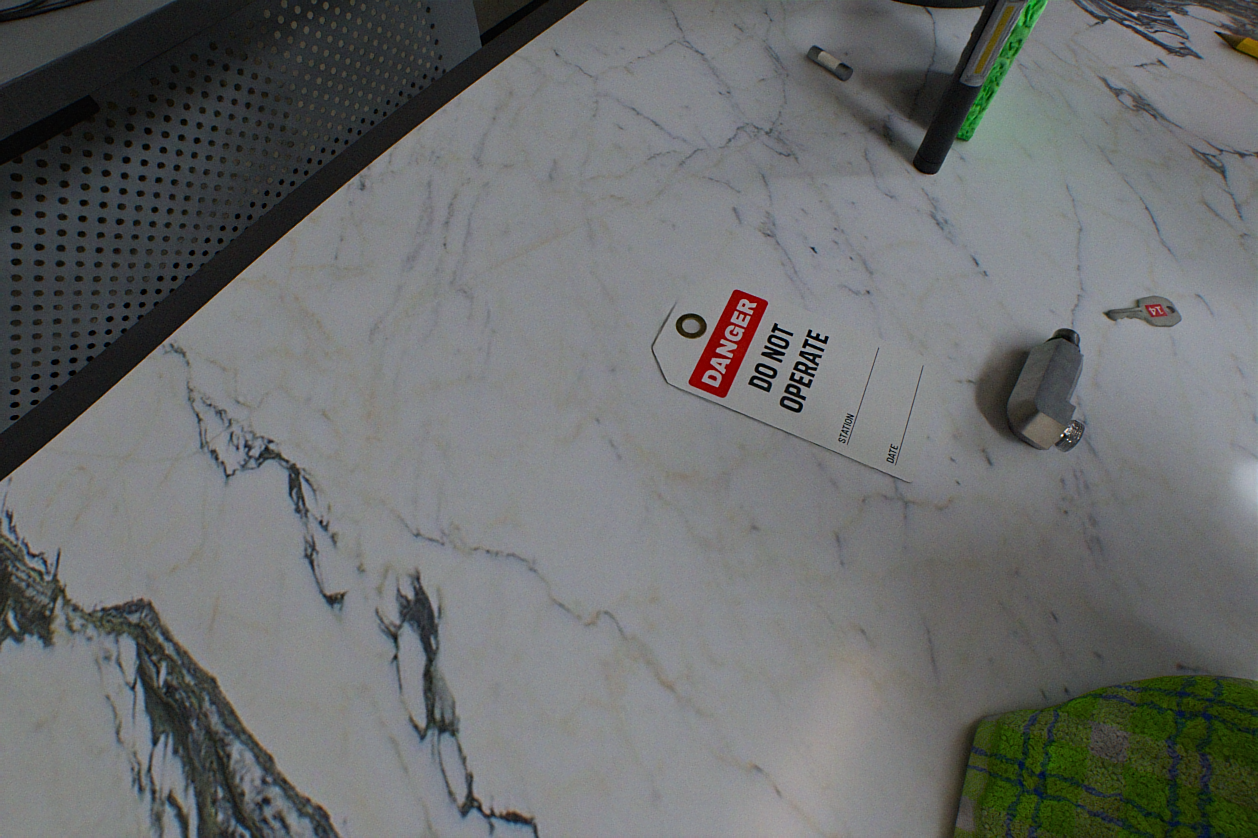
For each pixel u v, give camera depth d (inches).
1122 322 13.32
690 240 14.32
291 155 28.20
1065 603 10.46
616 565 10.93
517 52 17.94
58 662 10.06
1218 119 16.67
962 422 12.15
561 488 11.58
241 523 11.25
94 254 23.10
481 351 12.96
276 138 27.05
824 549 11.02
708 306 13.39
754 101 16.76
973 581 10.69
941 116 14.05
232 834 8.91
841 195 15.05
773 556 10.97
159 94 22.05
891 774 9.29
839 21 18.81
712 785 9.28
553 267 13.97
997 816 8.63
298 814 9.05
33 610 10.47
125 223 23.47
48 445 12.01
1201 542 10.94
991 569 10.78
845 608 10.53
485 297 13.60
